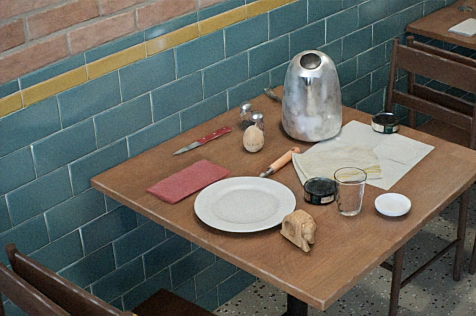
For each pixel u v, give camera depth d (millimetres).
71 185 2007
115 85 2009
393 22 2948
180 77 2179
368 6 2781
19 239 1926
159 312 1973
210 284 2594
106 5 1902
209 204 1863
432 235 2987
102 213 2121
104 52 1945
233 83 2356
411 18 3047
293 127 2133
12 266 1589
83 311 1468
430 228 3031
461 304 2595
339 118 2140
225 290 2671
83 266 2127
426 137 2146
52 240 2012
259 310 2652
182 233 1811
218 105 2338
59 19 1810
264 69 2445
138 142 2137
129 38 1993
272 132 2220
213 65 2266
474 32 2899
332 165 2008
